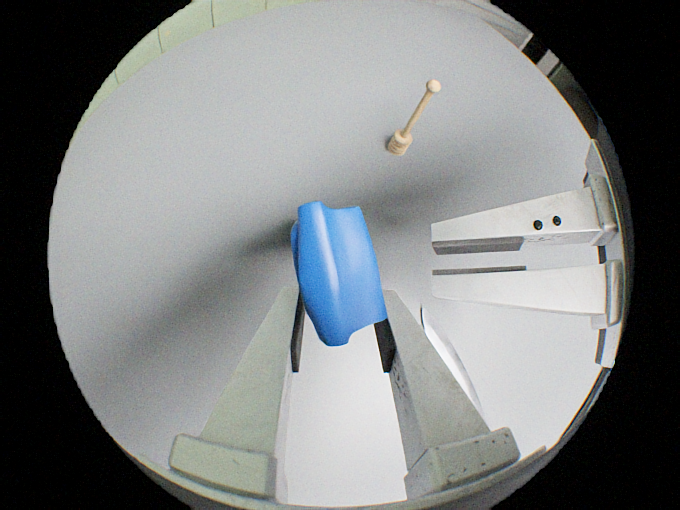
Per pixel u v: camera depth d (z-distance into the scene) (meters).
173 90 0.267
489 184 0.294
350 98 0.292
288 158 0.264
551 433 0.235
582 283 0.056
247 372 0.059
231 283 0.231
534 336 0.261
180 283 0.224
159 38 0.289
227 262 0.234
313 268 0.067
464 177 0.290
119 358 0.194
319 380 0.224
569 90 2.284
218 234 0.238
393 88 0.307
